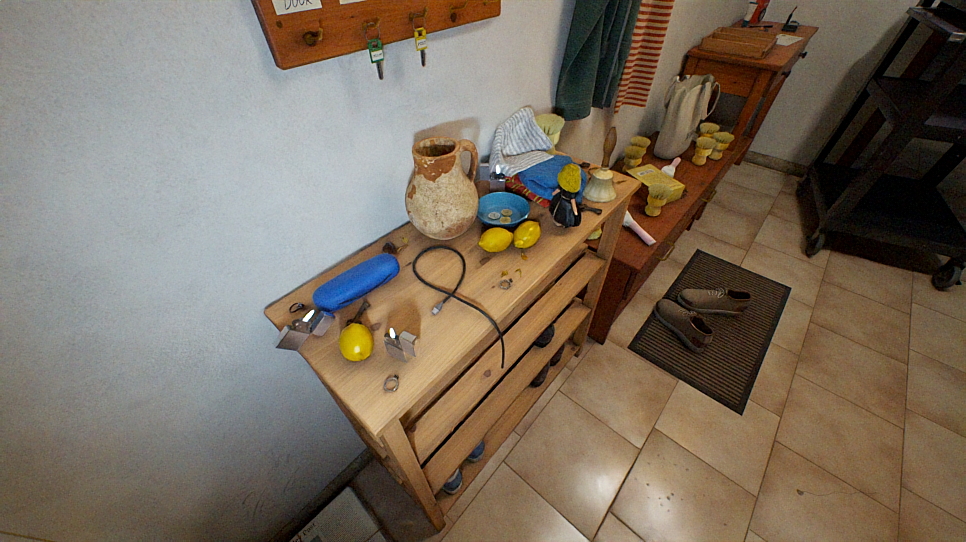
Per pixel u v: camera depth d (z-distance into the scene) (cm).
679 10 142.3
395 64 61.4
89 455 53.2
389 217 76.5
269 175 54.2
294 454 88.9
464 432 94.4
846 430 124.3
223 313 58.7
